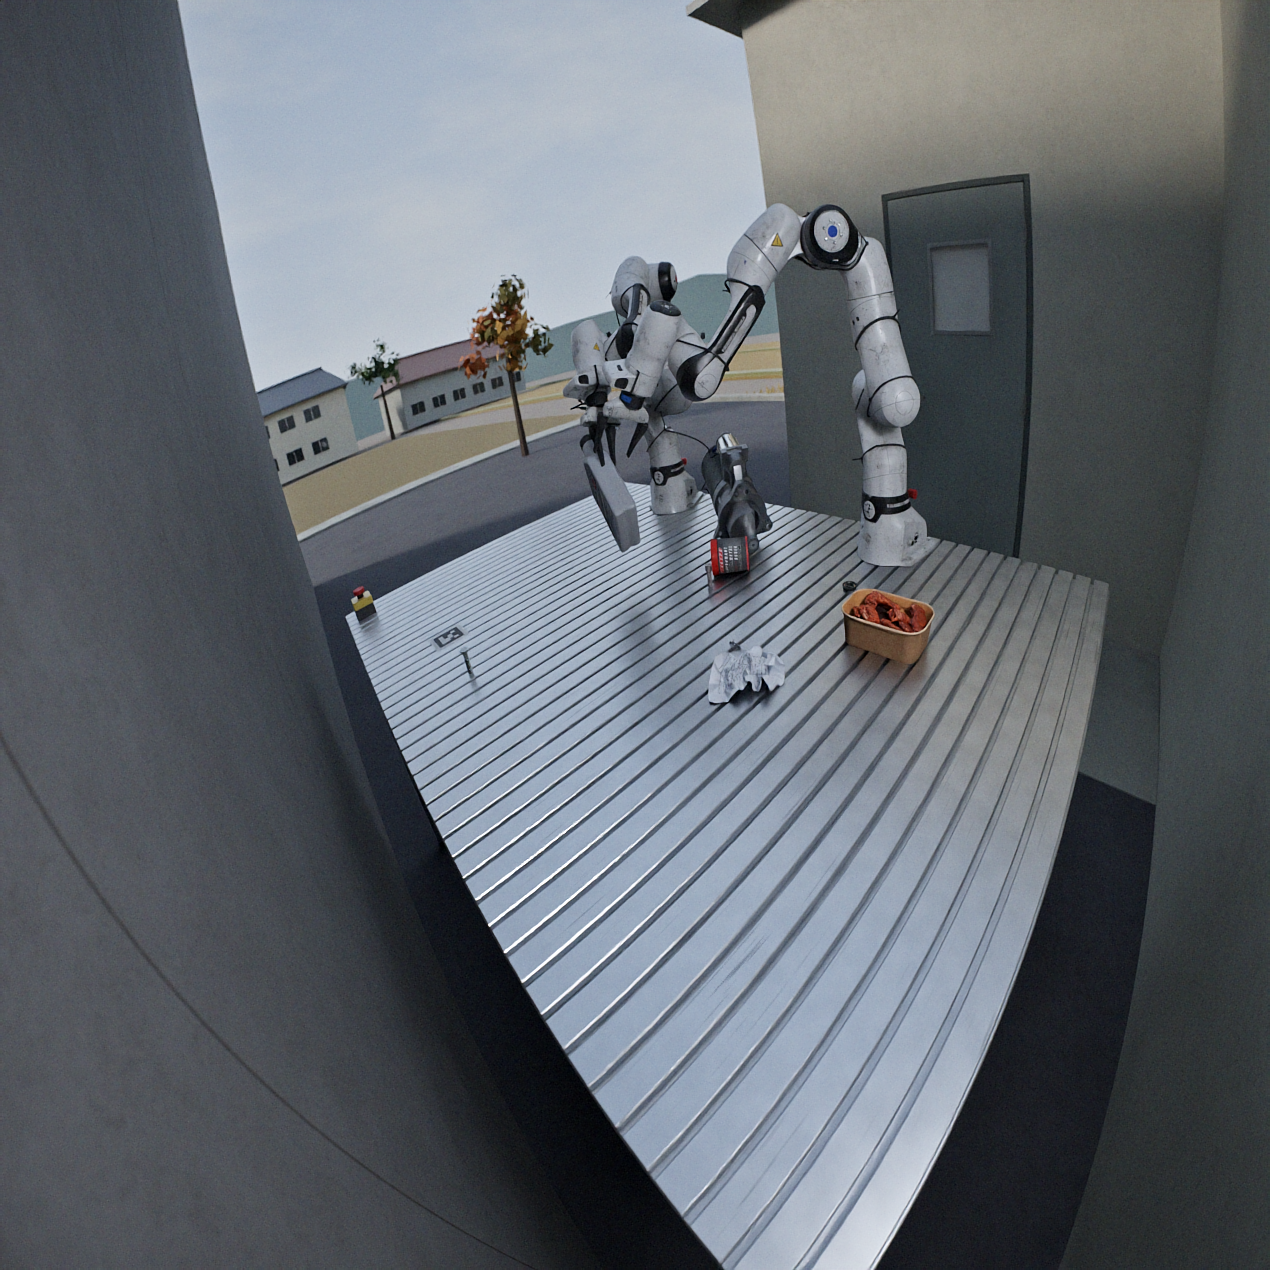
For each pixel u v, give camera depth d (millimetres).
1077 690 656
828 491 3334
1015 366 2085
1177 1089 495
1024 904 433
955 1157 815
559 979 496
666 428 1656
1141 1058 692
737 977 466
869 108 2072
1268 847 483
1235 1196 254
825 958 467
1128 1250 391
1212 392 1325
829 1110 344
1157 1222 366
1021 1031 980
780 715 786
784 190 2680
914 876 506
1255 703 667
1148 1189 431
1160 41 958
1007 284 1956
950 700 739
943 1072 338
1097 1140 702
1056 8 1195
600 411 1239
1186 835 915
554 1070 1202
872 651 867
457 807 754
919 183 2073
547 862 634
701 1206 312
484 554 1782
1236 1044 387
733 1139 343
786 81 2327
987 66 1546
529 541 1792
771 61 2326
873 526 1127
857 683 809
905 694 758
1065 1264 537
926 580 1048
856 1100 344
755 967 471
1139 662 1899
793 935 502
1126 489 1823
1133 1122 593
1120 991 934
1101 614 793
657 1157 341
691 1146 344
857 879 524
